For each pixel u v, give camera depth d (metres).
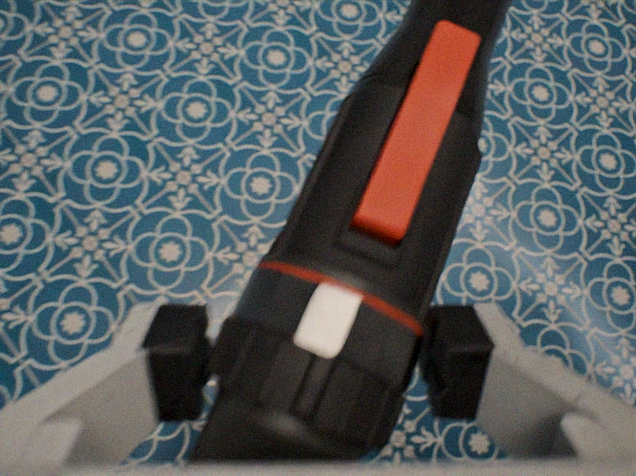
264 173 0.296
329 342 0.078
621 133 0.328
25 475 0.052
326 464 0.079
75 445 0.065
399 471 0.054
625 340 0.288
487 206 0.304
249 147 0.300
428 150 0.087
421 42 0.101
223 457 0.082
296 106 0.311
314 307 0.079
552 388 0.077
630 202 0.314
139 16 0.318
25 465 0.061
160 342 0.086
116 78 0.305
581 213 0.309
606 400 0.074
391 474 0.053
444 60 0.091
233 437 0.081
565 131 0.324
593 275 0.298
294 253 0.087
